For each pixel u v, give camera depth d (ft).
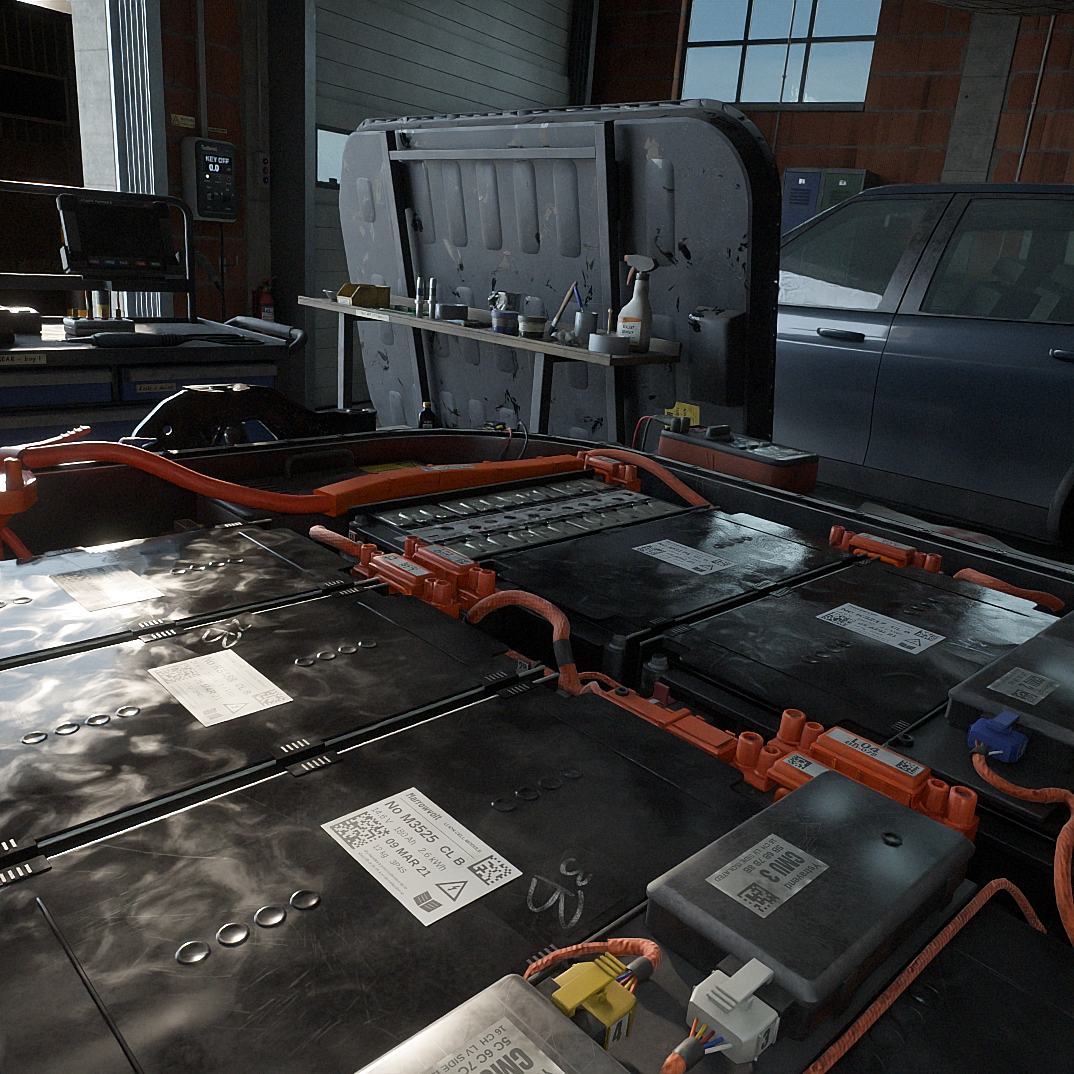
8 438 5.964
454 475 3.270
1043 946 1.194
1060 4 2.941
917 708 1.816
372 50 18.615
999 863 1.557
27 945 1.063
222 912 1.137
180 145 16.038
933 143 21.972
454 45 20.668
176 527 3.099
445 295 11.009
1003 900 1.562
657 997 1.042
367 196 11.427
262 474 3.402
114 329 6.914
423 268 11.136
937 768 1.572
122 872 1.192
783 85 23.376
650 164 8.149
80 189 7.225
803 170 22.169
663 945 1.121
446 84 20.735
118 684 1.660
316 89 17.625
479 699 1.763
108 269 7.209
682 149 7.866
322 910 1.154
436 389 11.852
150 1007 0.993
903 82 22.013
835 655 2.032
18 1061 0.919
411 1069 0.836
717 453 3.684
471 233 10.260
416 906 1.173
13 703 1.569
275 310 18.464
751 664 1.953
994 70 20.941
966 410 11.718
